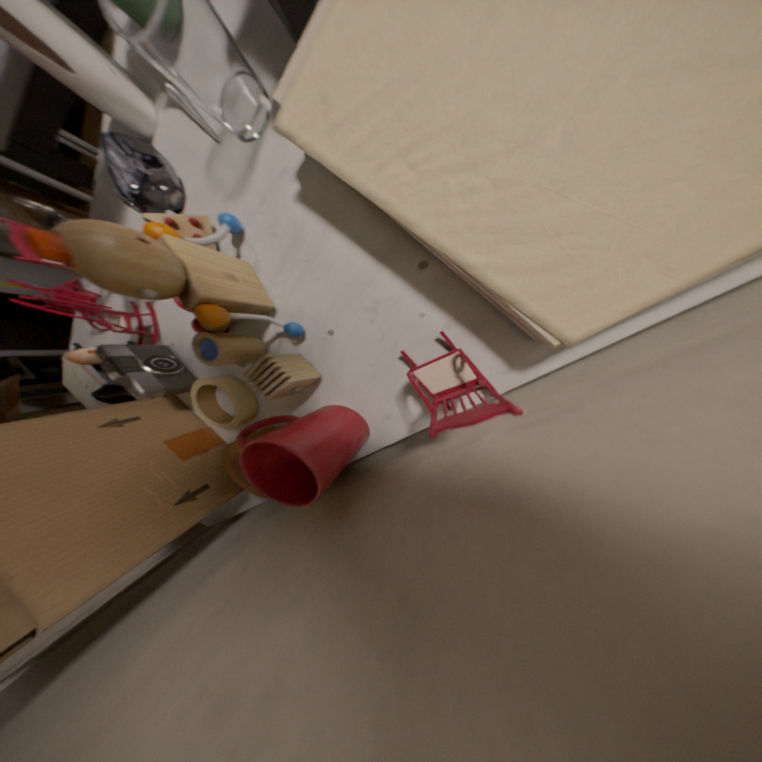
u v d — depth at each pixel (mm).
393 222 161
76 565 174
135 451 253
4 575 154
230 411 303
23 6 138
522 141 101
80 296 311
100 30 209
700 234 91
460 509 102
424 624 67
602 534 61
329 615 90
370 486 191
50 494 193
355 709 58
